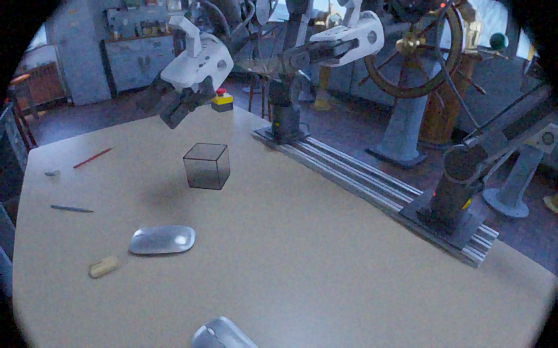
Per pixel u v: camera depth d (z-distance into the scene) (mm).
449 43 1780
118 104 3778
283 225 485
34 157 704
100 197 544
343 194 571
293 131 784
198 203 535
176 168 650
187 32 372
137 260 408
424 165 2328
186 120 935
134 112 3433
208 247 436
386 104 3521
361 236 465
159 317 331
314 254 429
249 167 661
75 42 3324
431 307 349
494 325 319
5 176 1521
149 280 378
